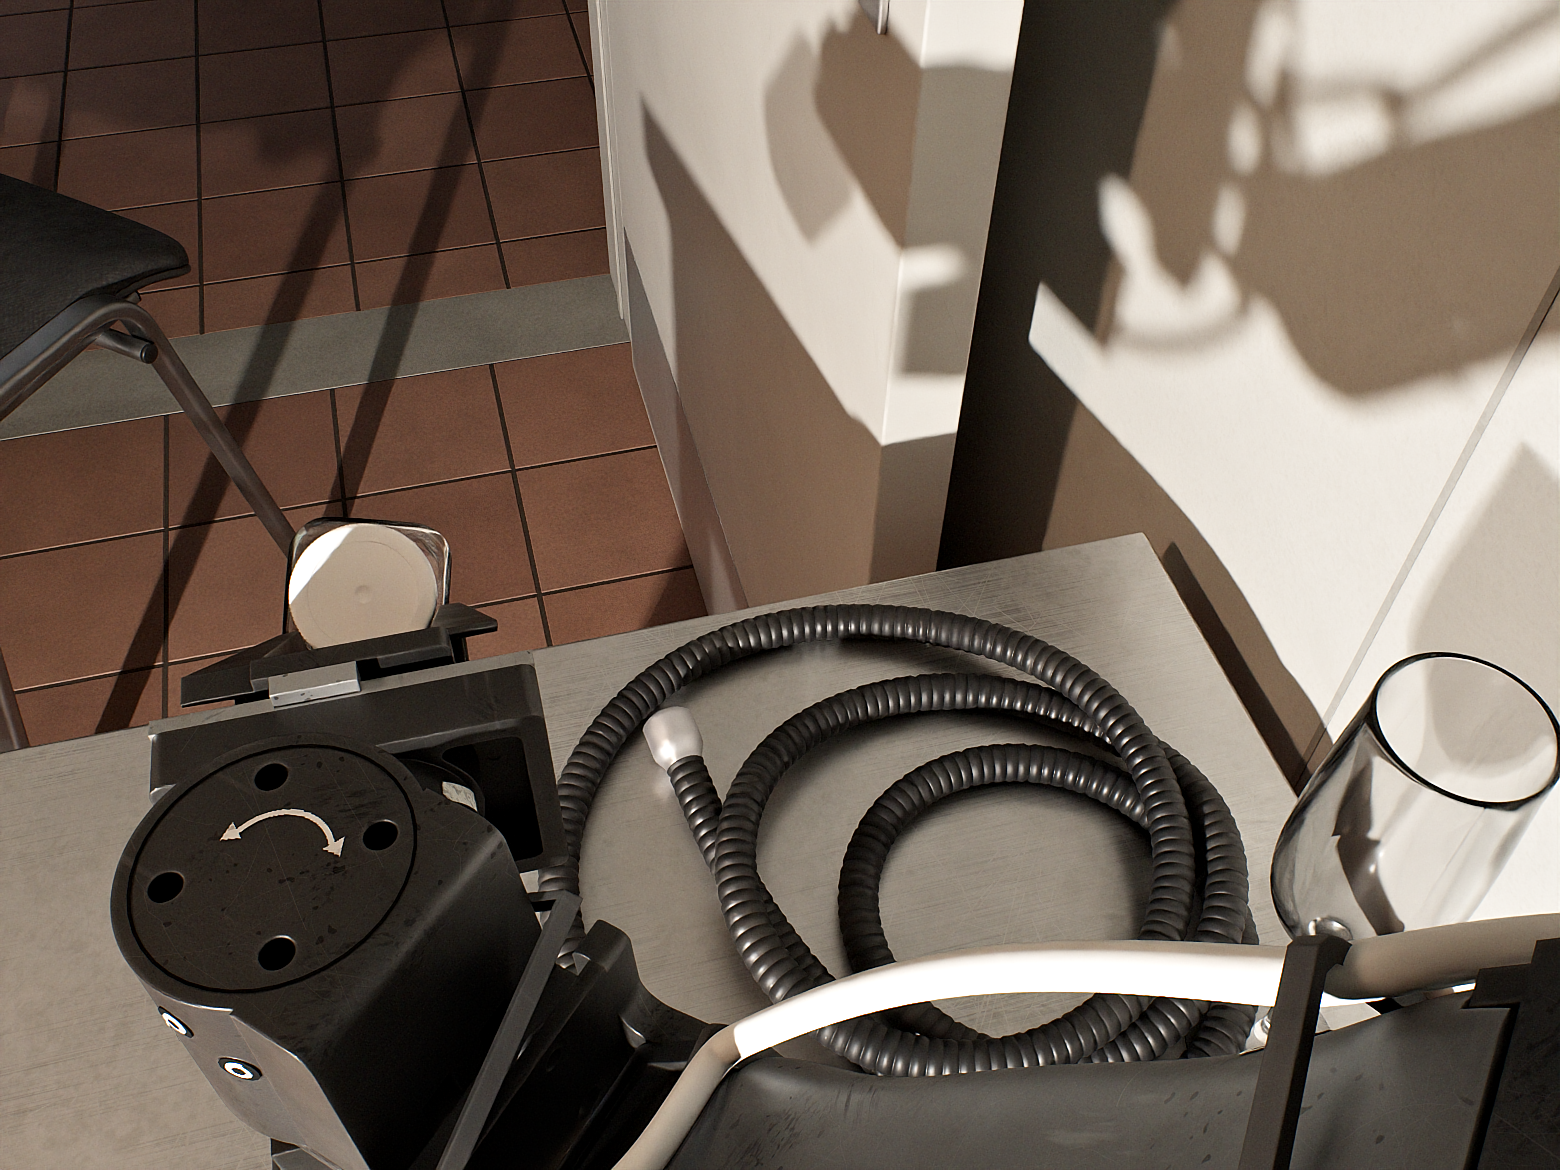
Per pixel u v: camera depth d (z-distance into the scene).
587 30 2.482
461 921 0.279
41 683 1.577
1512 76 0.468
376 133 2.270
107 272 1.266
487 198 2.167
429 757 0.384
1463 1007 0.156
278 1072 0.265
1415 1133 0.147
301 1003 0.256
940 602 0.712
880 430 0.806
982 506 1.046
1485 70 0.479
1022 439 0.945
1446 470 0.536
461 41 2.452
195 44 2.433
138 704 1.562
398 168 2.211
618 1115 0.308
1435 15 0.497
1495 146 0.481
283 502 1.757
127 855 0.279
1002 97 0.658
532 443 1.831
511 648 1.620
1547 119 0.457
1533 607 0.504
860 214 0.766
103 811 0.627
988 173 0.688
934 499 0.855
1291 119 0.590
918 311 0.742
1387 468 0.571
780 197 0.934
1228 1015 0.552
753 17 0.916
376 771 0.289
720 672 0.682
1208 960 0.177
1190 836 0.591
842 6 0.730
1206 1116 0.178
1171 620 0.707
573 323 1.983
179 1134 0.539
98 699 1.565
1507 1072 0.145
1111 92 0.737
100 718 1.549
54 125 2.269
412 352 1.938
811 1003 0.254
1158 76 0.688
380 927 0.266
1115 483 0.819
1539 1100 0.140
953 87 0.648
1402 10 0.513
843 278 0.822
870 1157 0.230
